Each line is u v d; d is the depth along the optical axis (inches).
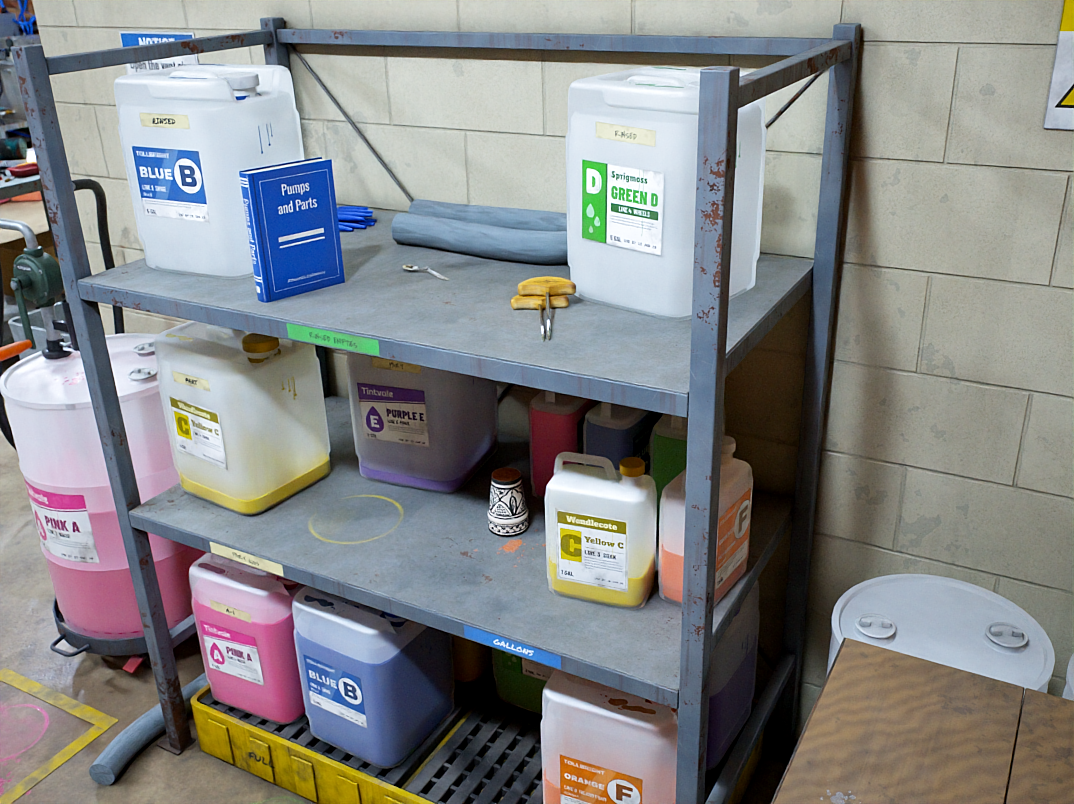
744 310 69.09
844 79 71.18
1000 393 75.95
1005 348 74.57
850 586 88.20
